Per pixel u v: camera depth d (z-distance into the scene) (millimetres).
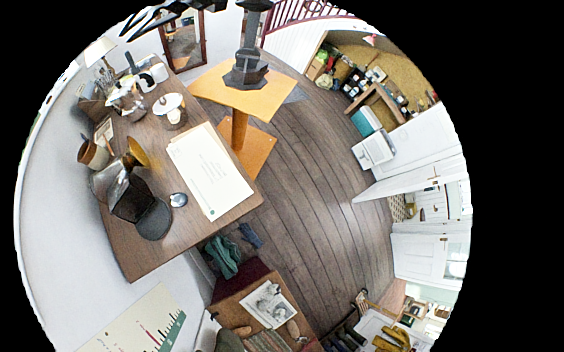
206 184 302
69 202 166
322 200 1183
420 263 712
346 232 1190
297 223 1147
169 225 290
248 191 308
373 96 1008
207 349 367
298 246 1137
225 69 459
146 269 282
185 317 432
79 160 185
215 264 706
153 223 279
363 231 1215
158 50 442
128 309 227
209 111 1149
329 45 712
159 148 302
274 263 1112
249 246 1104
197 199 298
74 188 192
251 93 456
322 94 1313
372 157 1019
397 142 728
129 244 281
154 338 233
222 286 839
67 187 162
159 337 251
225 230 1096
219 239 929
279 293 592
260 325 623
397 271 1186
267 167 1156
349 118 1325
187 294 567
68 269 112
